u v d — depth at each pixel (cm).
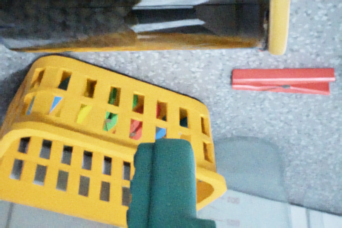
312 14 39.1
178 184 10.4
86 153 57.3
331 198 63.1
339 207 64.9
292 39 41.3
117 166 54.1
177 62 44.2
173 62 44.3
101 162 53.5
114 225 55.0
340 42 41.3
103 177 53.0
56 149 52.0
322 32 40.5
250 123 51.1
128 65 44.9
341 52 42.3
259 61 43.6
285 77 43.7
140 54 43.6
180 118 50.2
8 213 51.8
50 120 40.1
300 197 63.3
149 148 11.4
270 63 43.8
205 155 48.1
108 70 45.5
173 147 11.3
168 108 45.8
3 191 48.5
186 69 44.9
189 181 10.6
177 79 46.1
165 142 11.5
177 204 9.9
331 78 43.3
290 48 42.2
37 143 51.4
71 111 41.3
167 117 45.2
